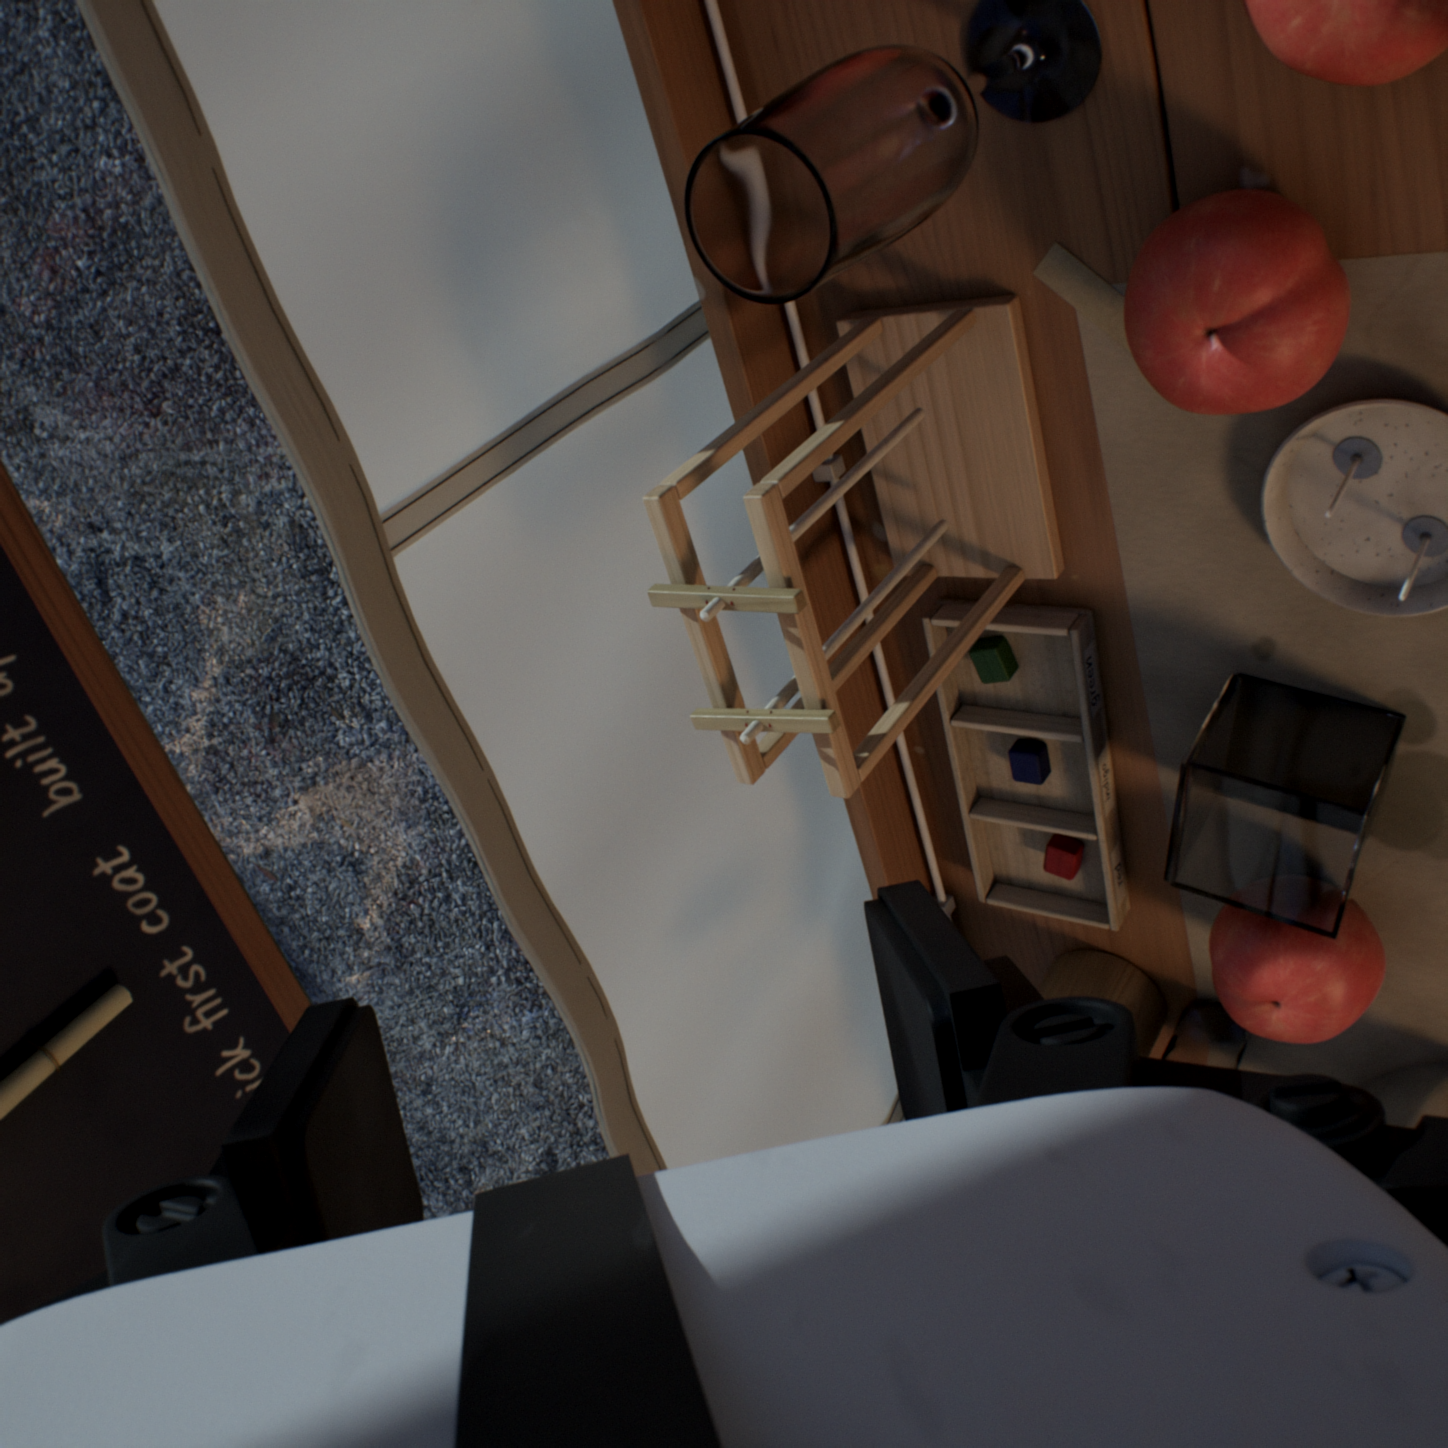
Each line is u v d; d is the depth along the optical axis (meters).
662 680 0.798
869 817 0.789
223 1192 0.124
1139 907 0.782
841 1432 0.062
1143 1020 0.792
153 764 0.499
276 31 0.549
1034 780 0.744
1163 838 0.744
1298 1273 0.070
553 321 0.690
